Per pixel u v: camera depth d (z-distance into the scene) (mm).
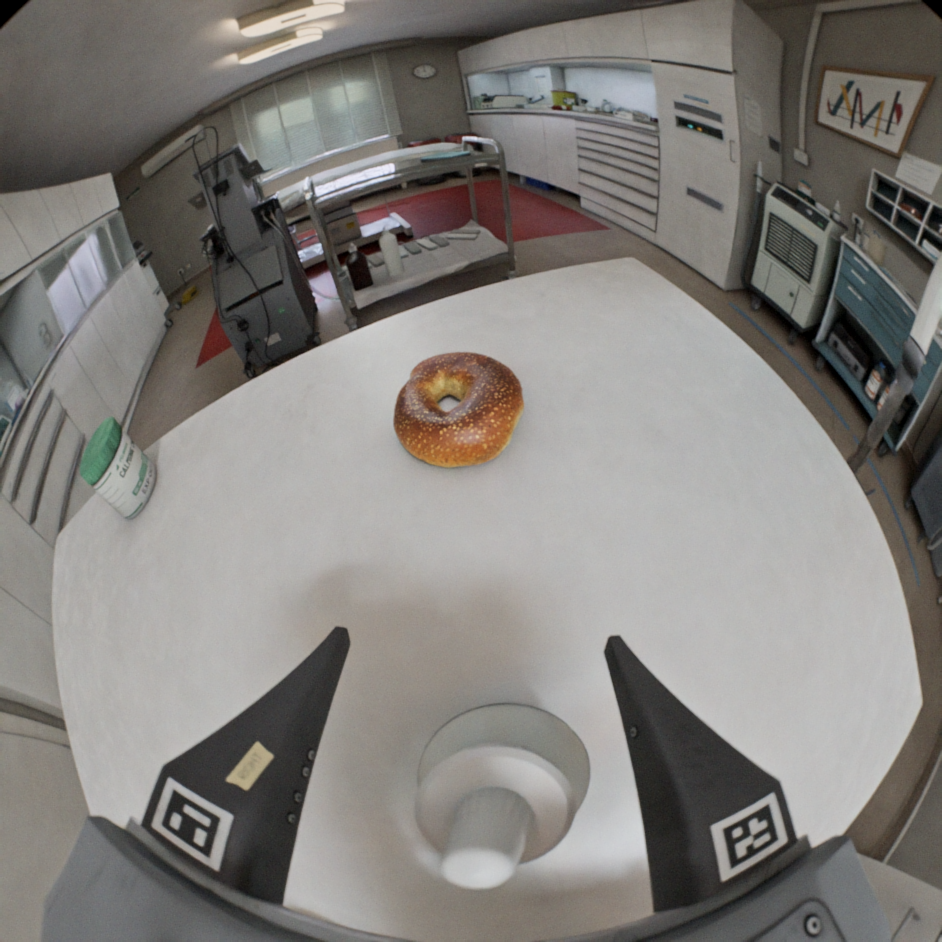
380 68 1783
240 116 1580
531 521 238
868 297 692
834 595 173
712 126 845
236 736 54
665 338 318
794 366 1370
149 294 2029
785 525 210
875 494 946
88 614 224
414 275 1552
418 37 1332
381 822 147
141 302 1894
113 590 239
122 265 1448
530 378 302
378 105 2346
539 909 99
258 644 211
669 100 908
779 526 210
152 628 218
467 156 1130
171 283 3008
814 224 782
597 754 161
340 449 286
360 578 230
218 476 290
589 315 343
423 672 197
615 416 274
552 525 235
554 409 283
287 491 271
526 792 59
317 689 76
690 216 1592
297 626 216
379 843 138
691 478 240
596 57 924
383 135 2771
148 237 2242
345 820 147
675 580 206
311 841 135
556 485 249
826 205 749
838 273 833
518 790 59
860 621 152
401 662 201
